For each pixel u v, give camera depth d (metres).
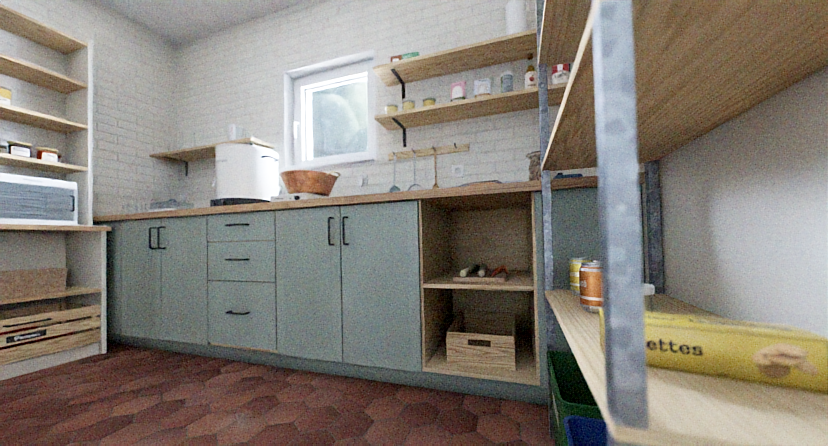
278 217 1.456
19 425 1.075
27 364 1.527
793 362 0.317
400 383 1.315
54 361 1.616
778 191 0.472
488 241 1.710
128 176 2.241
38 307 1.779
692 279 0.713
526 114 1.663
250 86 2.317
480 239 1.725
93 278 1.813
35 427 1.061
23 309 1.725
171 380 1.407
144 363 1.620
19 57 1.762
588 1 0.709
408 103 1.724
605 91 0.273
